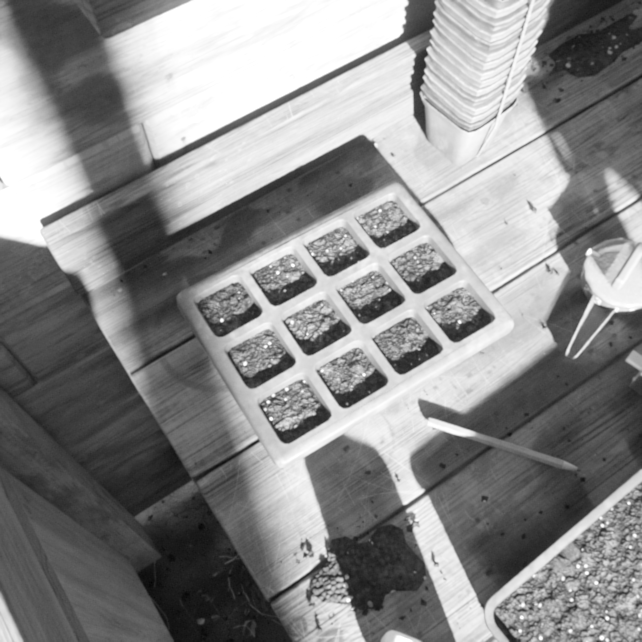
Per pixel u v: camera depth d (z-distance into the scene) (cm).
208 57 62.1
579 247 73.5
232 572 136.9
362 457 64.4
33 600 44.3
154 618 116.7
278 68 68.0
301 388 62.4
